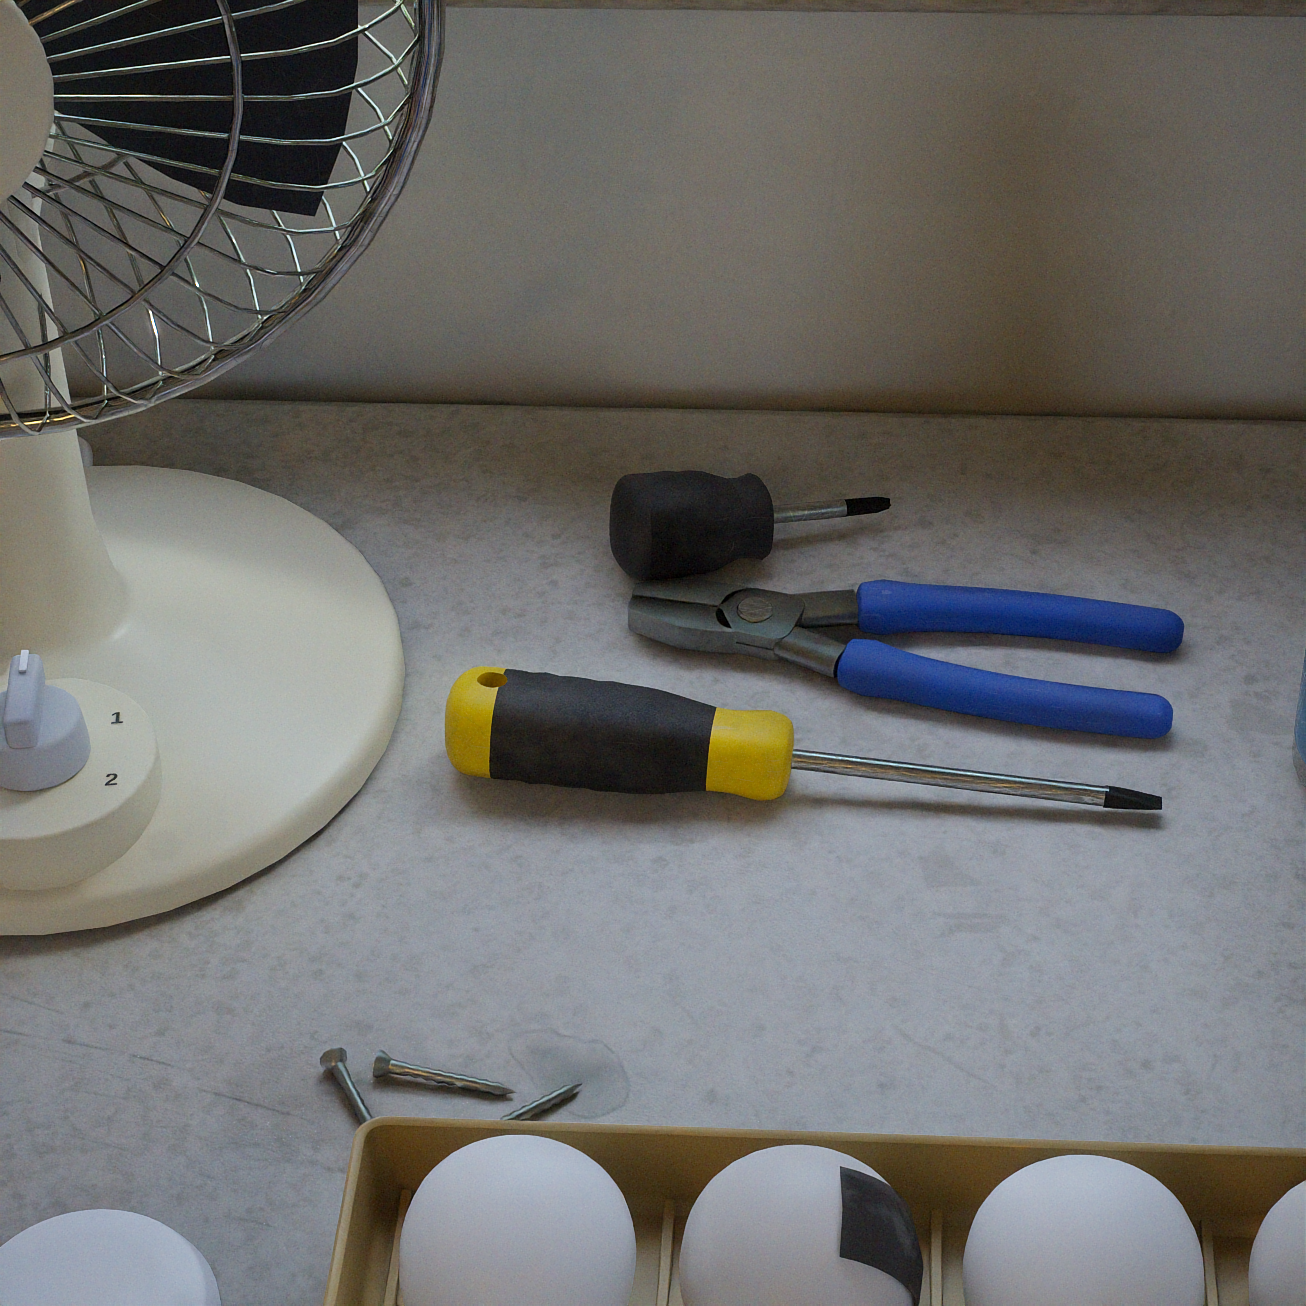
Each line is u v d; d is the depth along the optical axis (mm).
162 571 974
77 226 1088
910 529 1037
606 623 1004
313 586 989
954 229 1065
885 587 990
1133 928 896
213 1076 861
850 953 891
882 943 894
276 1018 877
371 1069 862
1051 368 1100
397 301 1100
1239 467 1058
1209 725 960
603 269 1085
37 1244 740
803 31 1020
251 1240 818
